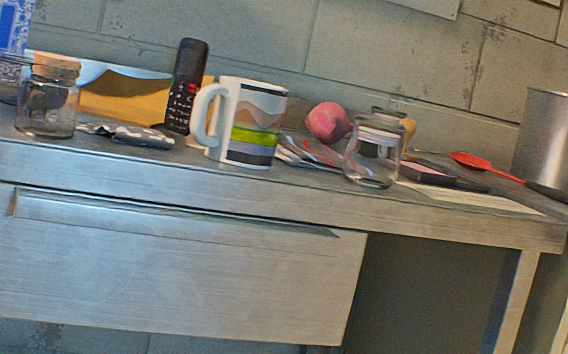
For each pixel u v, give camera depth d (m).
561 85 1.808
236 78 0.978
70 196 0.819
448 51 1.673
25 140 0.793
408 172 1.189
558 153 1.454
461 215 1.010
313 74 1.572
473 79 1.712
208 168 0.873
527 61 1.756
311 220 0.932
